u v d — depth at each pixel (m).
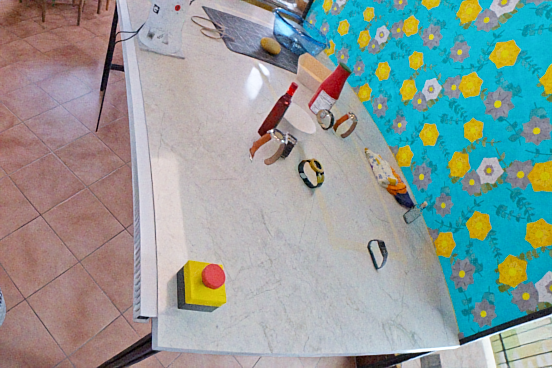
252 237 0.578
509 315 0.268
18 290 1.406
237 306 0.510
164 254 0.559
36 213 1.595
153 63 0.863
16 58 2.273
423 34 0.504
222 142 0.707
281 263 0.550
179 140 0.701
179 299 0.508
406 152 0.701
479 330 0.356
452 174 0.490
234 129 0.735
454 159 0.476
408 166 0.696
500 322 0.292
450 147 0.488
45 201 1.629
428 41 0.491
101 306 1.374
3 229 1.550
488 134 0.335
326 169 0.691
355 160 0.726
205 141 0.704
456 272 0.470
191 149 0.688
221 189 0.634
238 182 0.646
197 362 1.248
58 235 1.538
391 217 0.623
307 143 0.736
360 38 0.852
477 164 0.387
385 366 0.700
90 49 2.367
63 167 1.739
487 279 0.351
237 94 0.817
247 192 0.634
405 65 0.632
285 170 0.675
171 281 0.534
